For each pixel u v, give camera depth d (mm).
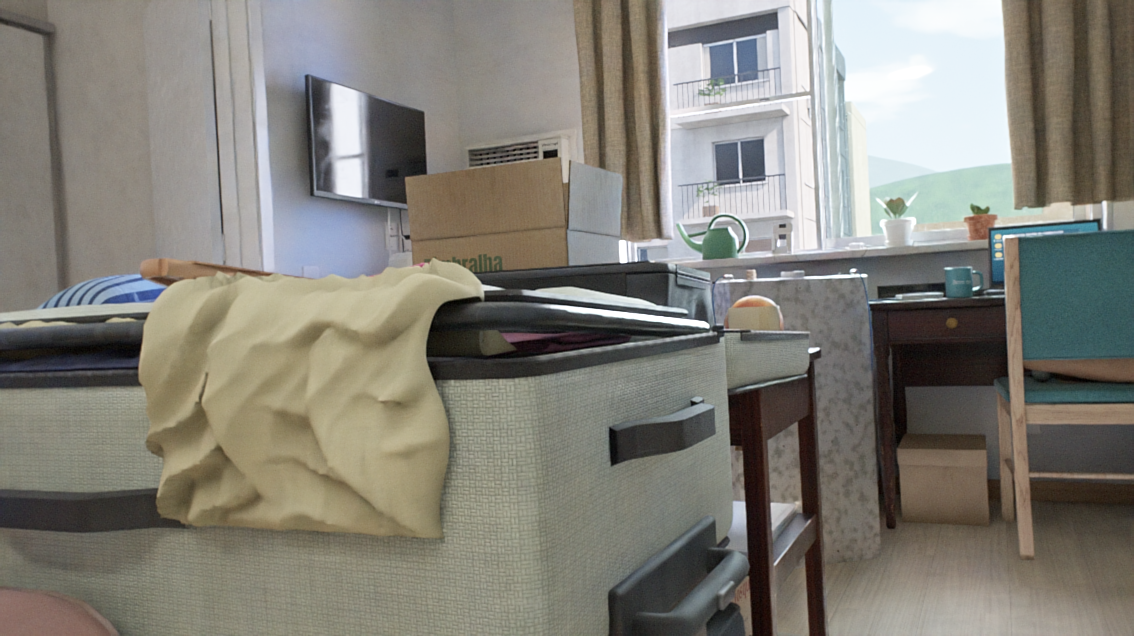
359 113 3514
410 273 571
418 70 4068
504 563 534
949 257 3479
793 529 1813
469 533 542
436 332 609
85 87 4253
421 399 535
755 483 1520
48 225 4232
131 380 658
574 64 4104
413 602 561
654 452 666
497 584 535
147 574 658
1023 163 3102
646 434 664
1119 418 2578
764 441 1523
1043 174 3169
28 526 654
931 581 2466
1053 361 2657
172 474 591
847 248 3550
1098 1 3023
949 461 3059
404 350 536
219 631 630
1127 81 3093
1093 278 2554
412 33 4039
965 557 2677
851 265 3627
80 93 4267
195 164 3304
